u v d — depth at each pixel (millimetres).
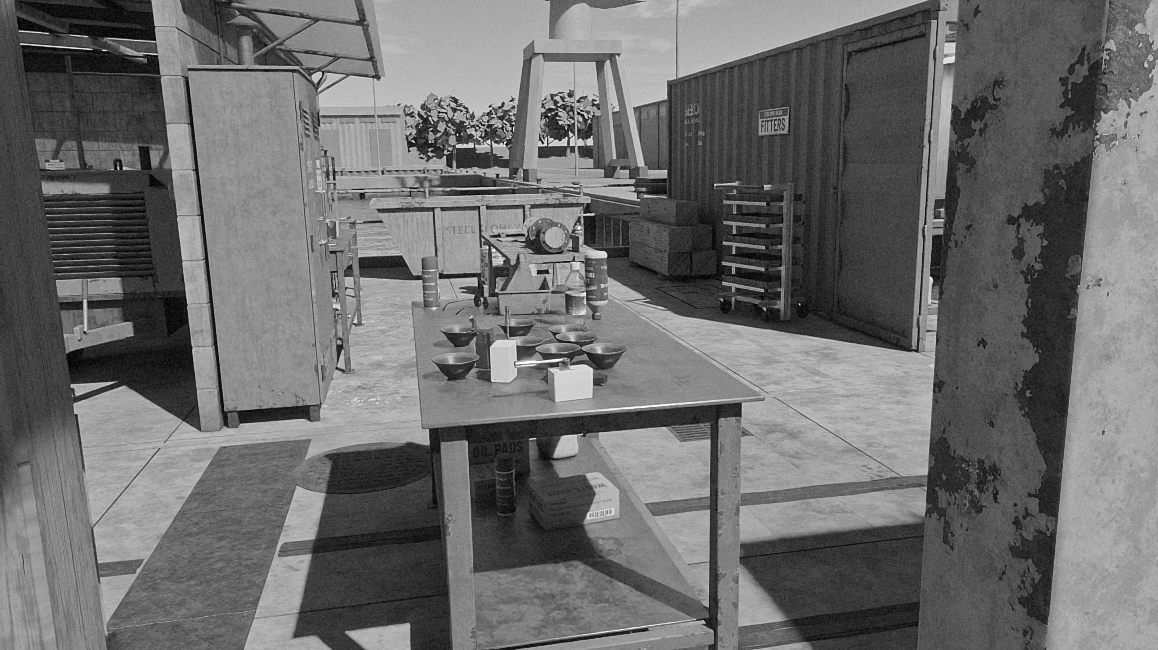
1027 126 387
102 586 2922
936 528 473
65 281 5240
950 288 448
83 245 5242
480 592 2330
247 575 2968
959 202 437
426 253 10273
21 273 605
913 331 6086
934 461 471
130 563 3078
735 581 2110
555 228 5949
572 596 2299
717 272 10045
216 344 4625
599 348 2329
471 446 3127
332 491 3710
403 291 9484
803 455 4054
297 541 3230
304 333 4621
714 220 10112
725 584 2106
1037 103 381
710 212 10169
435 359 2206
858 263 6812
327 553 3127
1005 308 408
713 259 9862
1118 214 360
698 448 4177
